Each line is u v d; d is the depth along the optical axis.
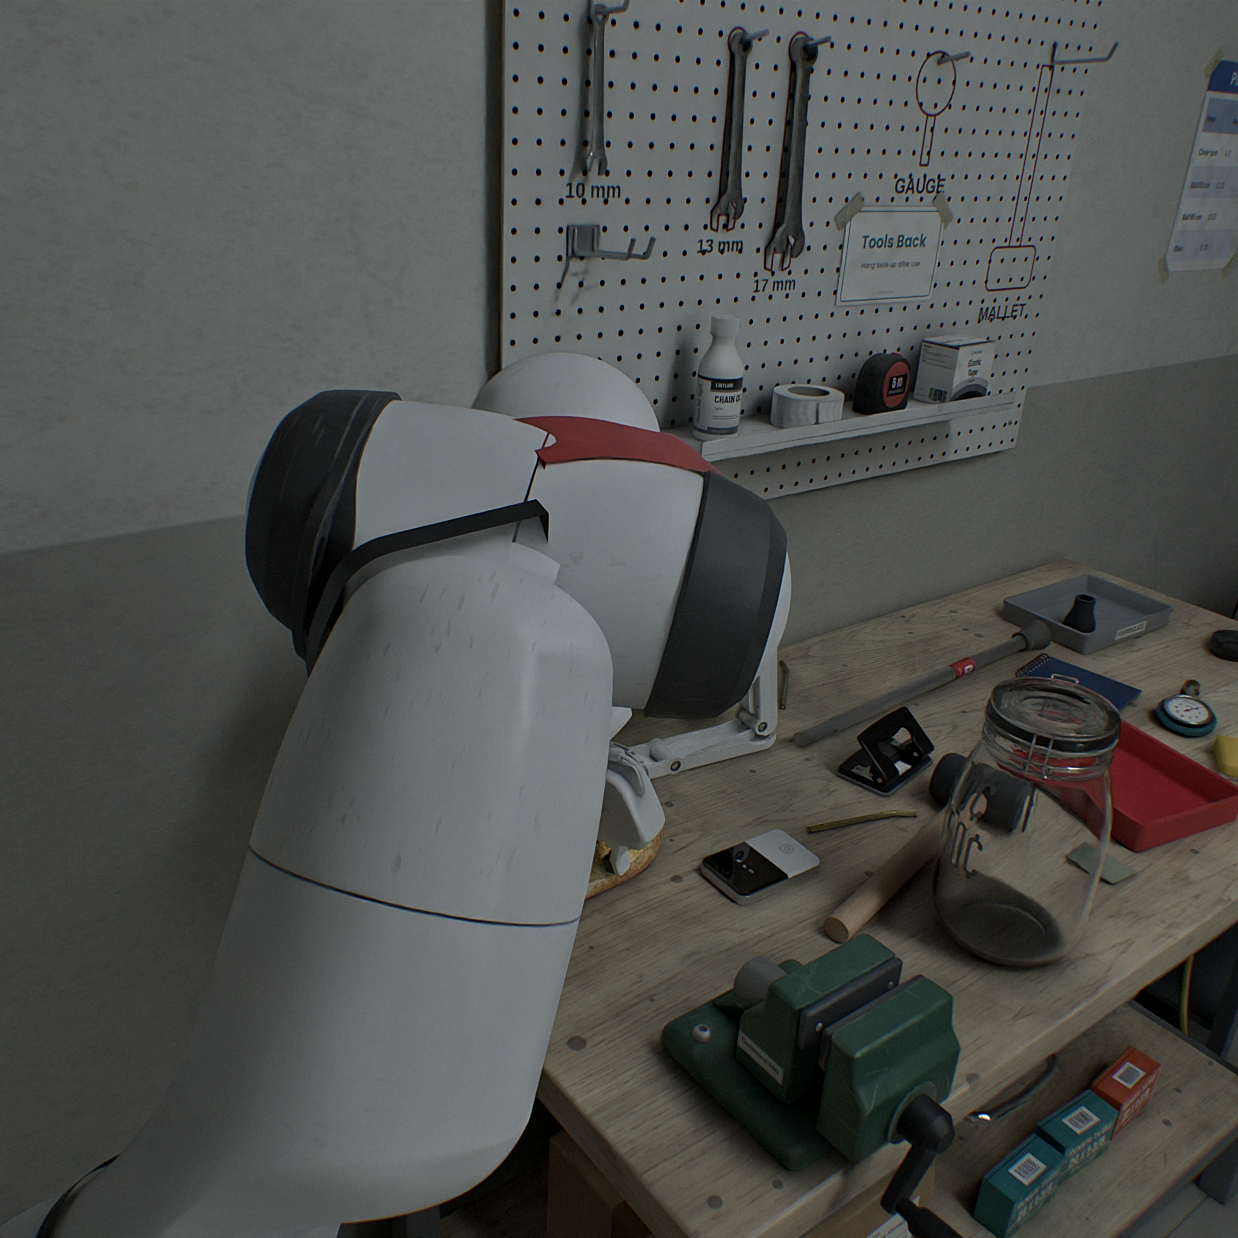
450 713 0.336
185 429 0.955
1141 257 1.720
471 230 1.045
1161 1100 1.690
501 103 1.017
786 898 1.039
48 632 0.948
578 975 0.934
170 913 1.118
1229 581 2.351
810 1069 0.793
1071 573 1.824
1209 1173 1.822
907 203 1.343
